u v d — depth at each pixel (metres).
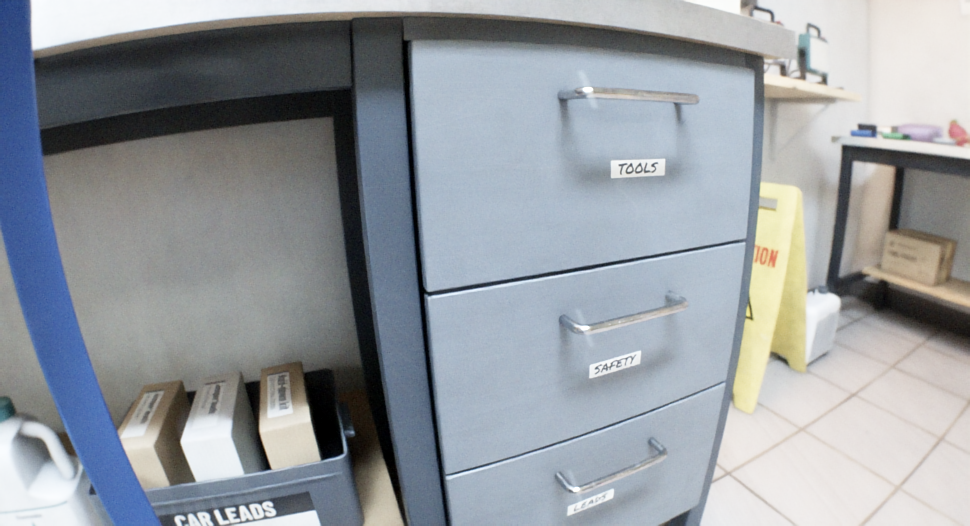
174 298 0.862
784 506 0.803
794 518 0.766
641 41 0.464
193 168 0.822
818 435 1.003
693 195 0.520
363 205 0.402
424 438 0.482
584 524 0.598
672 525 0.785
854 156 1.293
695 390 0.612
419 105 0.379
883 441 0.925
